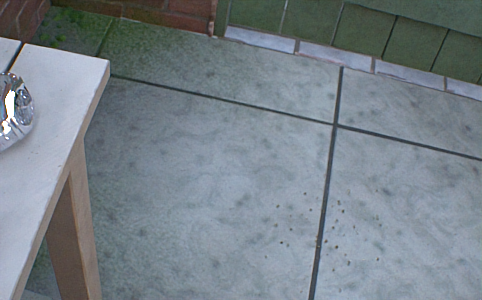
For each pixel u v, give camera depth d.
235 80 1.638
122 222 1.361
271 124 1.567
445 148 1.591
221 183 1.450
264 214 1.415
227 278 1.313
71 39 1.660
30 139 0.540
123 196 1.399
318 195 1.461
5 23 1.451
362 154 1.547
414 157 1.561
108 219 1.361
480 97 1.717
